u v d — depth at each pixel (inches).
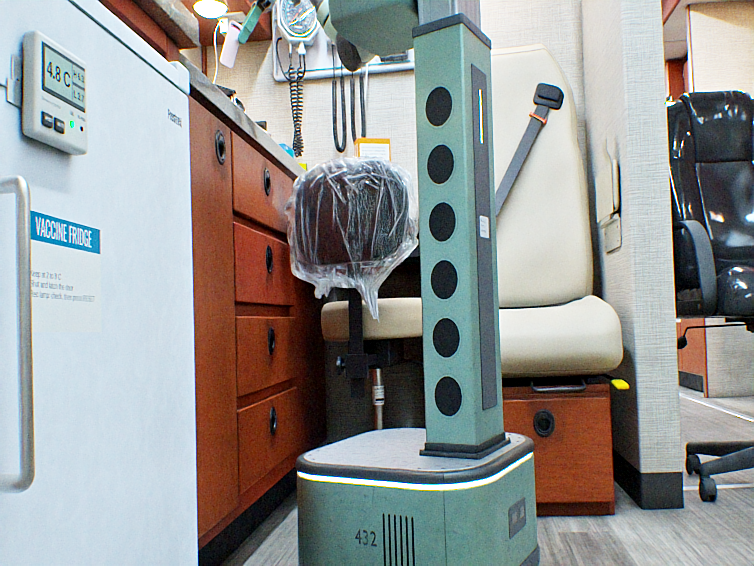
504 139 100.88
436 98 51.57
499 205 97.93
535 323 77.94
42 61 27.53
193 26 47.81
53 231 29.50
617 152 85.67
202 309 57.51
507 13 108.40
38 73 27.31
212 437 58.86
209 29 108.12
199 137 58.25
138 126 37.76
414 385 108.53
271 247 78.77
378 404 87.66
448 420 50.73
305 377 96.58
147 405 37.69
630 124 80.74
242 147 69.62
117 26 35.59
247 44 113.50
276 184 81.91
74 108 29.89
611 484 77.19
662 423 79.36
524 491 52.90
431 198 51.69
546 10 107.66
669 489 79.00
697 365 181.00
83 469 31.20
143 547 36.68
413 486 46.30
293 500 91.63
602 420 77.50
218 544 67.80
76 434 30.75
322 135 111.52
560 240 96.70
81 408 31.23
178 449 41.50
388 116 110.27
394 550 46.78
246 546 73.45
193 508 43.46
